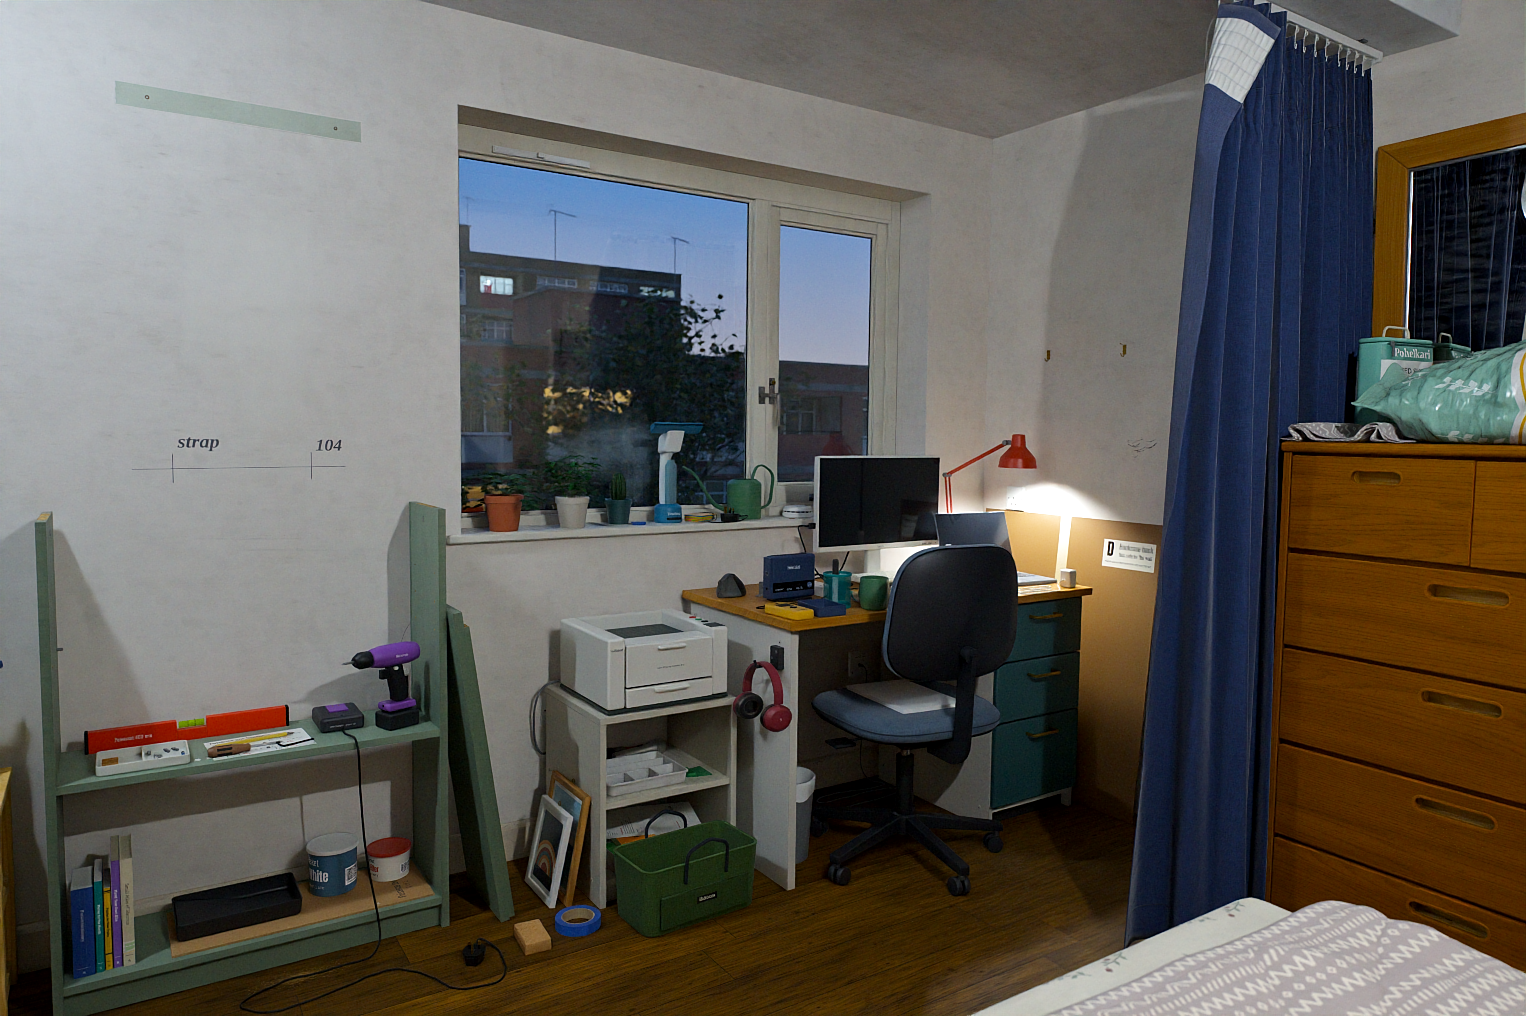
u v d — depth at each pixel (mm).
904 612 2580
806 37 2800
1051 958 2367
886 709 2782
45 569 1987
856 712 2758
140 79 2271
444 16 2629
